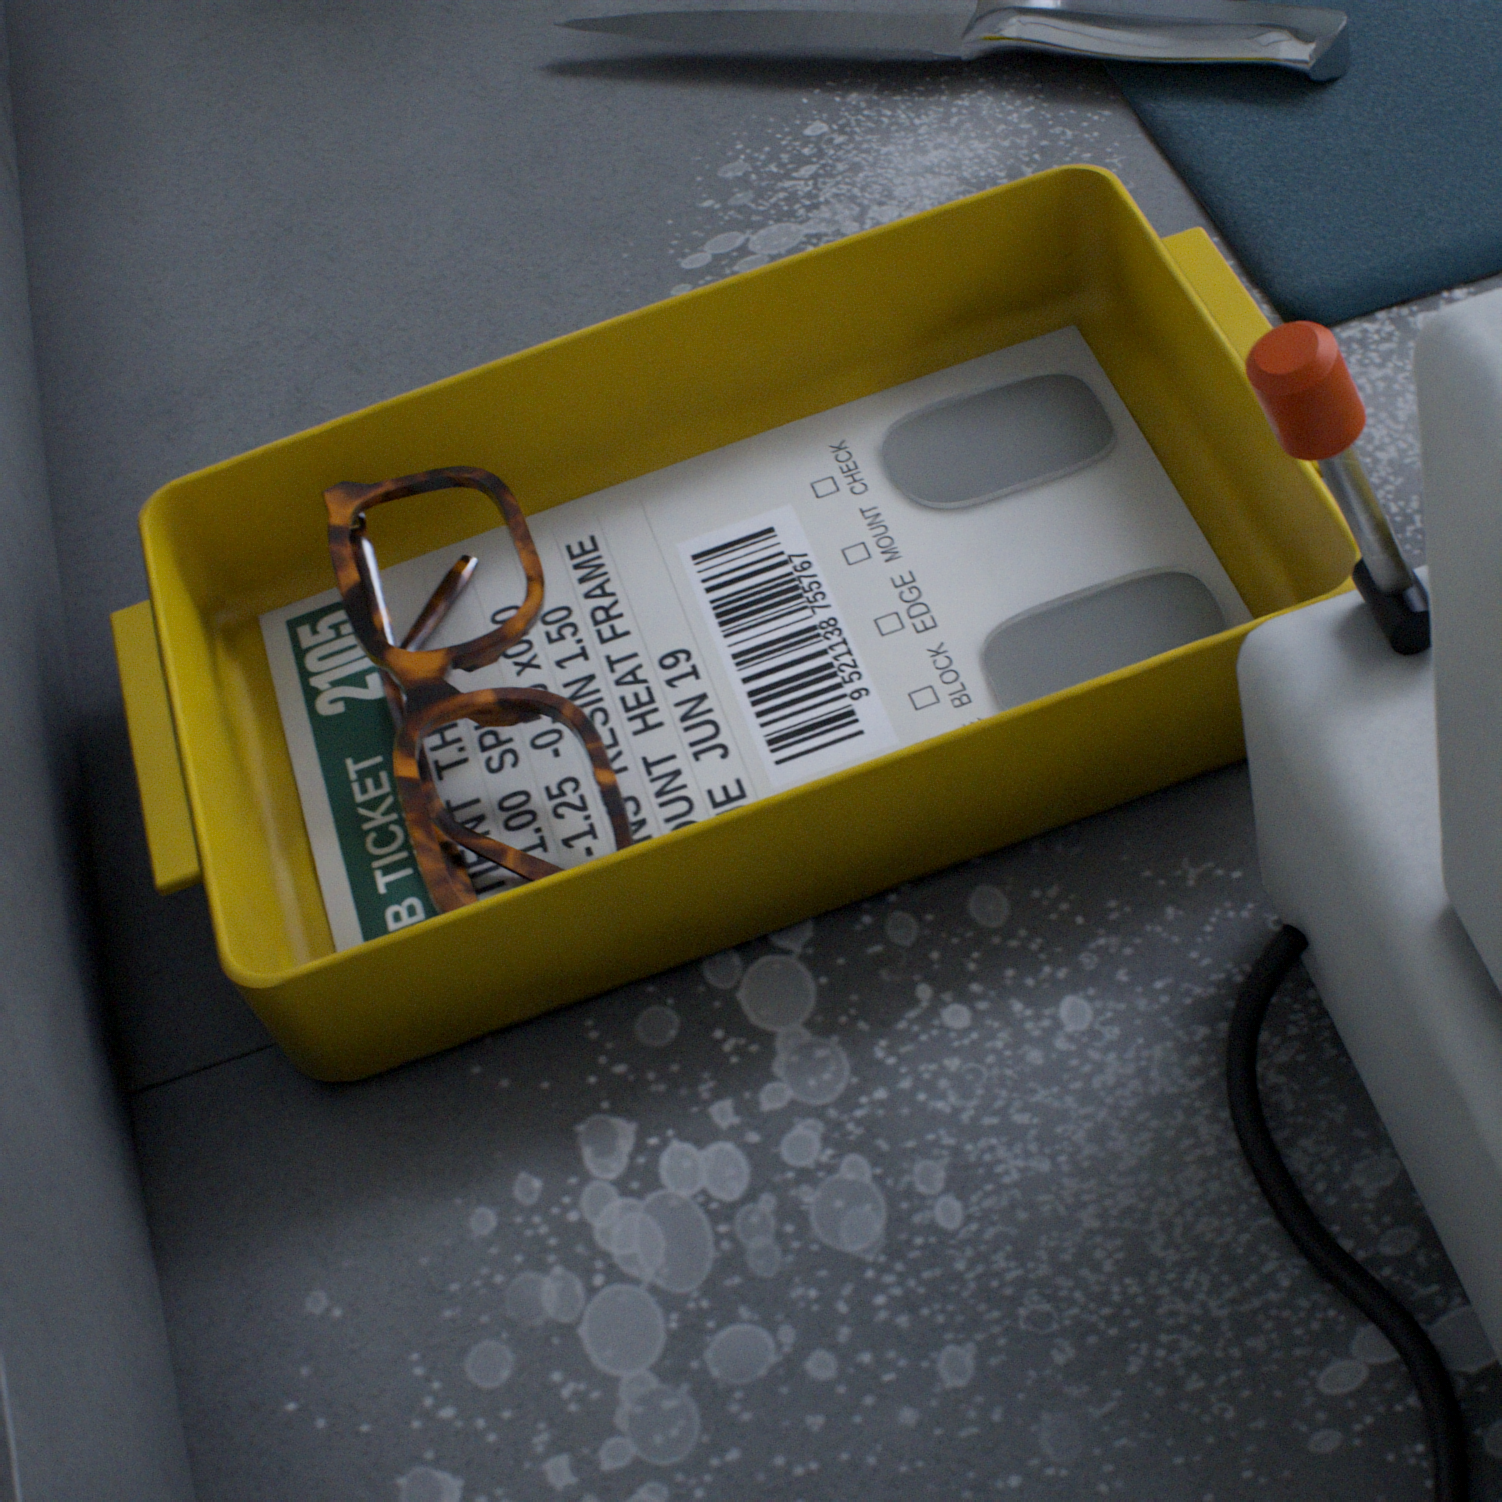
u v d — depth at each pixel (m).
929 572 0.661
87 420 0.777
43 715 0.660
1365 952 0.493
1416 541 0.642
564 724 0.634
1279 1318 0.522
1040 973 0.586
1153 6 0.769
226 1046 0.619
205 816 0.605
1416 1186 0.514
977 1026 0.581
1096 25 0.771
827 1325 0.542
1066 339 0.704
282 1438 0.550
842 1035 0.587
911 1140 0.566
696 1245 0.561
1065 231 0.697
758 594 0.668
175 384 0.779
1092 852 0.604
